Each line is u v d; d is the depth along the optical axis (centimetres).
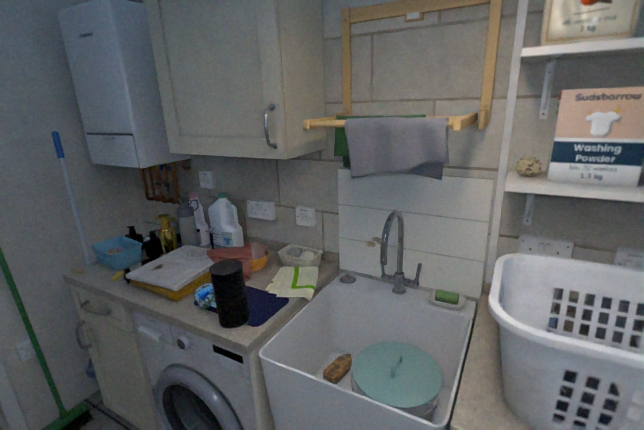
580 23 82.8
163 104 139.1
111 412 192.9
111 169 200.0
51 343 183.6
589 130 88.7
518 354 70.8
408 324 132.8
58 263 182.0
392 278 137.2
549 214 111.3
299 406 104.5
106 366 165.1
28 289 171.9
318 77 130.6
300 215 154.7
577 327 92.1
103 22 143.4
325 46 131.3
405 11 113.6
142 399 154.3
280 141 117.0
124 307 138.7
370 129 94.5
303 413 104.7
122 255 155.7
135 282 139.4
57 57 170.9
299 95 121.2
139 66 152.7
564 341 62.0
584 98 87.4
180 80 132.1
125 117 154.0
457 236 126.9
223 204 167.1
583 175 92.0
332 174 145.5
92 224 194.5
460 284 131.5
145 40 153.7
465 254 127.4
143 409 156.8
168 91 135.7
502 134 111.3
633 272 84.8
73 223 186.0
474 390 86.0
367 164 97.6
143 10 151.3
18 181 163.3
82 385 200.3
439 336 127.7
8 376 169.0
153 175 203.3
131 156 159.9
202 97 129.2
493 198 118.0
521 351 69.9
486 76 107.7
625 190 84.8
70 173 181.9
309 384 98.6
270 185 163.2
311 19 122.0
